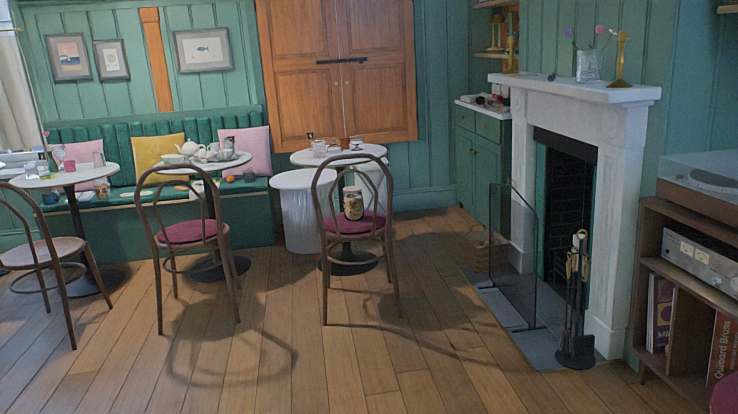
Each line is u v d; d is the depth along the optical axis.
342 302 2.966
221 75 3.979
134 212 3.679
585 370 2.236
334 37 3.979
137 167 3.840
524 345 2.443
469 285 3.062
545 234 2.950
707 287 1.722
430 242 3.742
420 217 4.273
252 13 3.858
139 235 3.729
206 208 3.739
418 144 4.337
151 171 2.510
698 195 1.671
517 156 3.043
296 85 4.044
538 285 3.006
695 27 1.822
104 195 3.652
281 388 2.257
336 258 3.455
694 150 1.955
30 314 3.081
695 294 1.701
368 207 4.062
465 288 3.029
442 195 4.471
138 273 3.557
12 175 3.932
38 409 2.231
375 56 4.059
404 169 4.381
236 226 3.805
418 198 4.449
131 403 2.228
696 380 1.866
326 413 2.086
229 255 3.114
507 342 2.477
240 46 3.939
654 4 1.891
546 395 2.100
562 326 2.568
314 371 2.359
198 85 3.977
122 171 3.981
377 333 2.628
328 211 3.673
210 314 2.938
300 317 2.835
